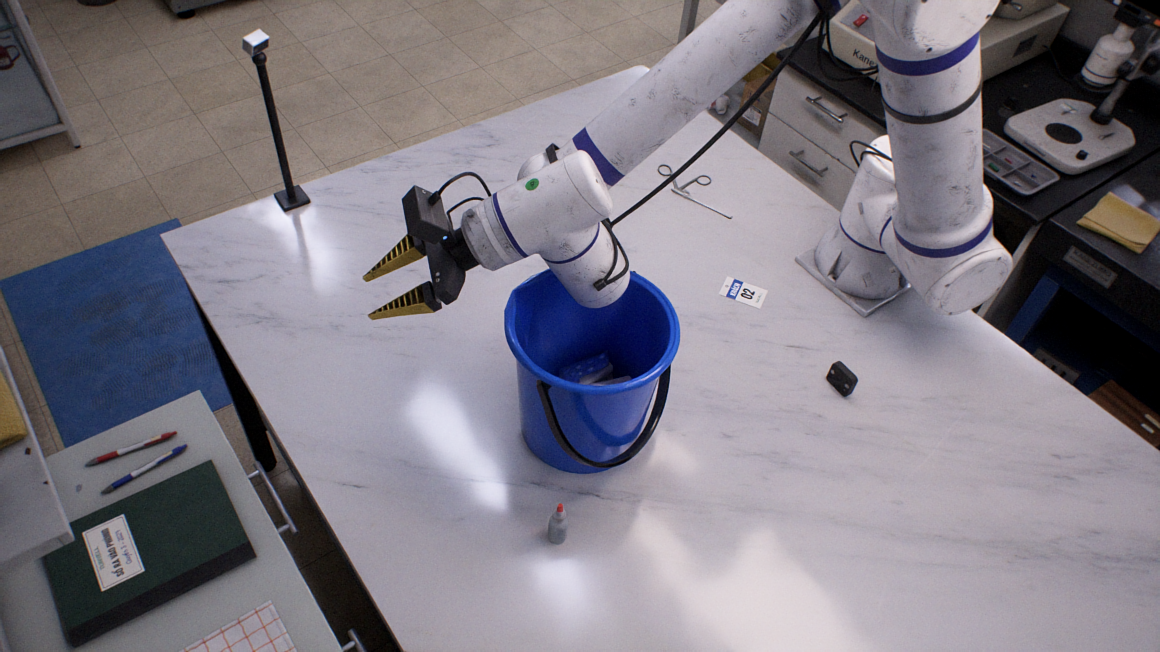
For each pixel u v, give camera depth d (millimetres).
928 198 1336
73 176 3206
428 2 4208
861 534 1397
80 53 3752
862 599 1322
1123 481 1493
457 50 3930
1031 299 2263
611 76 2263
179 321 2758
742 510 1415
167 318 2764
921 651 1272
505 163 1994
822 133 2552
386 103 3624
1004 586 1349
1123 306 2014
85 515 1314
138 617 1214
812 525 1403
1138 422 2266
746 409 1554
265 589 1251
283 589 1252
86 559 1254
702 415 1540
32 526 932
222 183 3225
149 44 3829
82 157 3283
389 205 1874
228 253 1750
